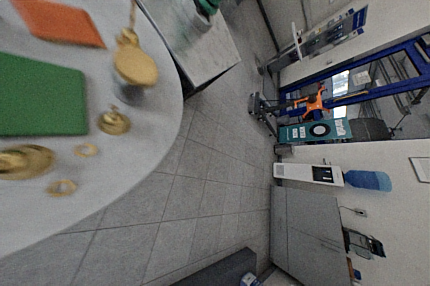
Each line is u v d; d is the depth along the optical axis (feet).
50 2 0.740
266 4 9.887
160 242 2.440
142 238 2.232
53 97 0.689
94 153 0.798
